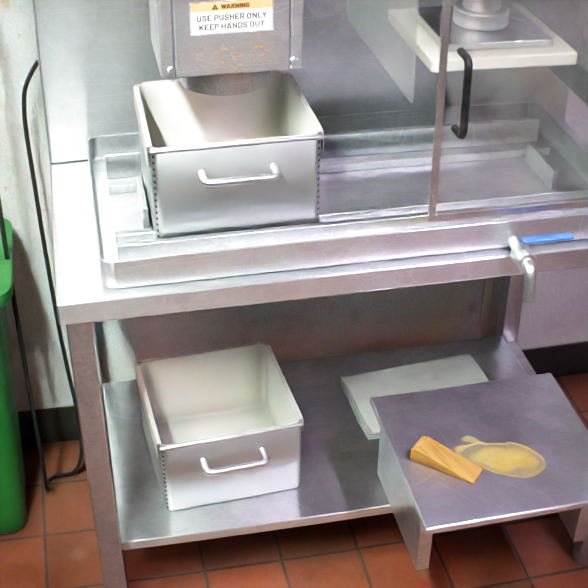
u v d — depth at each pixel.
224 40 1.589
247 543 2.272
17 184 2.170
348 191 1.898
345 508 2.048
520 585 2.168
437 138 1.611
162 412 2.234
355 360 2.432
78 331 1.660
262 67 1.624
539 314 2.621
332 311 2.493
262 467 2.037
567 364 2.722
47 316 2.350
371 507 2.050
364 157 2.008
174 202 1.688
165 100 1.868
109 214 1.831
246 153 1.668
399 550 2.254
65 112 1.947
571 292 2.605
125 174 1.939
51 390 2.456
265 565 2.220
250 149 1.665
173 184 1.671
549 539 2.274
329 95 2.034
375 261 1.717
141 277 1.643
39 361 2.408
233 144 1.654
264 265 1.675
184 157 1.650
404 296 2.511
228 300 1.672
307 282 1.683
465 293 2.541
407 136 2.010
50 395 2.463
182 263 1.644
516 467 1.878
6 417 2.110
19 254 2.255
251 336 2.485
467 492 1.828
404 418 1.990
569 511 1.972
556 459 1.894
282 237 1.741
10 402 2.117
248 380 2.249
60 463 2.473
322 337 2.527
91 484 1.829
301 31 1.605
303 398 2.322
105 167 1.975
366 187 1.911
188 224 1.714
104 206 1.854
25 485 2.410
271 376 2.192
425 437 1.904
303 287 1.686
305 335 2.514
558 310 2.626
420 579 2.187
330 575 2.197
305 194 1.727
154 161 1.647
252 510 2.043
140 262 1.629
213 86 1.642
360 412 2.246
